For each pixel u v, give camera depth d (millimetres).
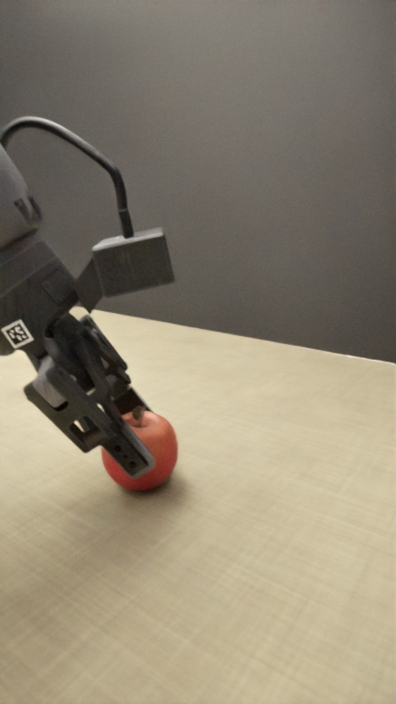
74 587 257
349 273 711
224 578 267
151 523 315
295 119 706
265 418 493
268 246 780
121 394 374
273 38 697
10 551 283
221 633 230
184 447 425
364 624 236
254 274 808
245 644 224
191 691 200
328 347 758
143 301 973
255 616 241
